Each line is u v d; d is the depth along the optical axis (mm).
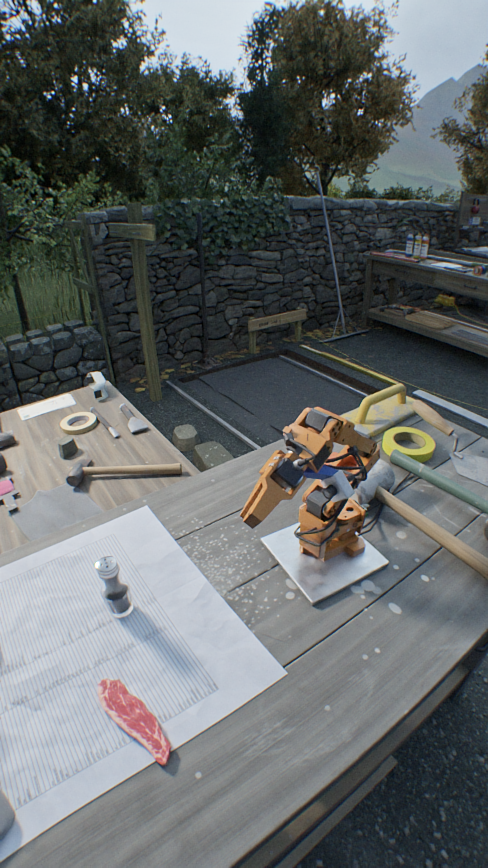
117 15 18157
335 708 495
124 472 1192
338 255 4400
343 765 433
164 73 27514
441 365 3709
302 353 3987
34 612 625
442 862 892
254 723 483
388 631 588
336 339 4322
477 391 3242
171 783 421
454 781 1043
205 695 516
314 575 675
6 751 441
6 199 4298
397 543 739
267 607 637
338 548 700
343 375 3577
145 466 1194
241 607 639
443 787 1033
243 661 558
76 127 19679
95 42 18720
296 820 855
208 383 3547
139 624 612
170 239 3333
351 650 566
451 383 3374
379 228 4595
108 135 20559
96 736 465
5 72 19568
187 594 661
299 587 657
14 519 1051
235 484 903
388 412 1120
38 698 503
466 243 5736
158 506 848
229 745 460
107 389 1721
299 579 669
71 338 3209
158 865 354
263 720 486
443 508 811
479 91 23420
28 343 3198
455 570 676
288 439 519
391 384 3355
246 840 372
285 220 3817
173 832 378
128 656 565
